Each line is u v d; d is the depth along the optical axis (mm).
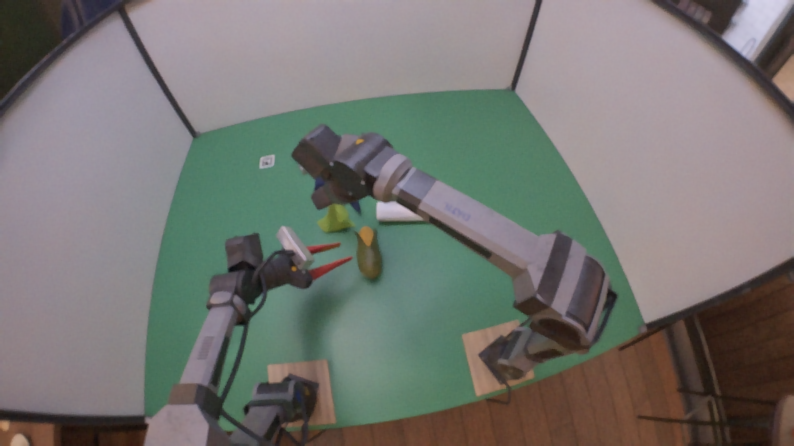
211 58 762
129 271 582
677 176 466
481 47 937
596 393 1068
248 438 279
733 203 326
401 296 674
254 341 611
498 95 1099
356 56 905
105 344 437
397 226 773
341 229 770
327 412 526
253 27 719
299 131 983
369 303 666
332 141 332
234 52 773
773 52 886
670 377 1038
